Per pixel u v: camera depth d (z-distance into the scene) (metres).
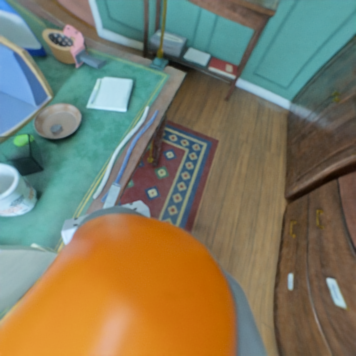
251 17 1.327
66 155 0.562
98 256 0.082
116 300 0.065
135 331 0.060
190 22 1.742
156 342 0.061
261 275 1.238
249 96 2.082
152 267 0.082
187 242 0.119
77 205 0.504
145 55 1.828
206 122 1.777
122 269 0.076
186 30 1.812
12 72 0.555
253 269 1.249
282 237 1.364
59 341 0.062
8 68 0.551
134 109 0.691
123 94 0.696
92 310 0.063
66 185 0.522
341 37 1.587
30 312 0.077
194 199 1.400
